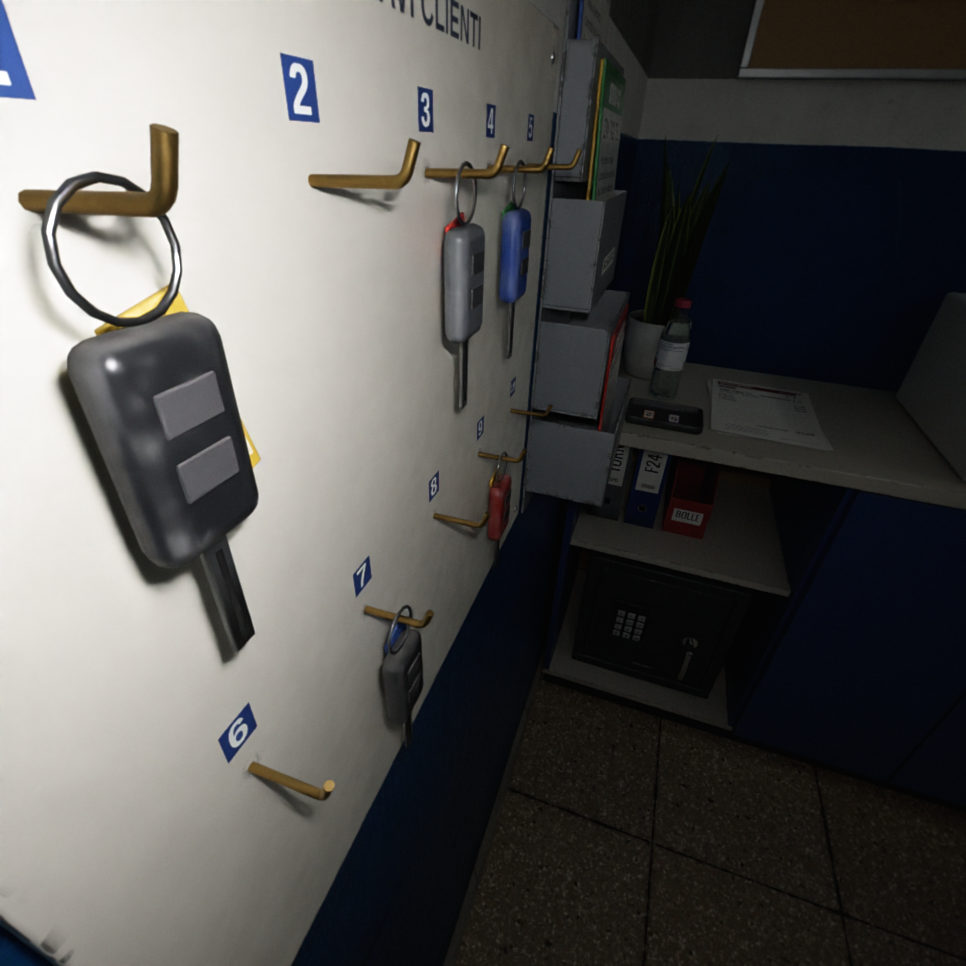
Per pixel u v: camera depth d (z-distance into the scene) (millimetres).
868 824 1253
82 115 102
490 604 674
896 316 1176
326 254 184
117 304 117
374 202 205
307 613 222
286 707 221
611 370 640
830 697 1168
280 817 236
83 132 103
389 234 221
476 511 450
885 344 1210
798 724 1241
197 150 128
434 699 509
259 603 189
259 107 143
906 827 1250
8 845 118
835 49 985
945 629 994
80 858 138
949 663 1027
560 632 1592
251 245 150
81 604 124
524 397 536
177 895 179
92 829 140
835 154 1071
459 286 246
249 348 158
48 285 103
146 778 154
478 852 1113
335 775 284
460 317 254
